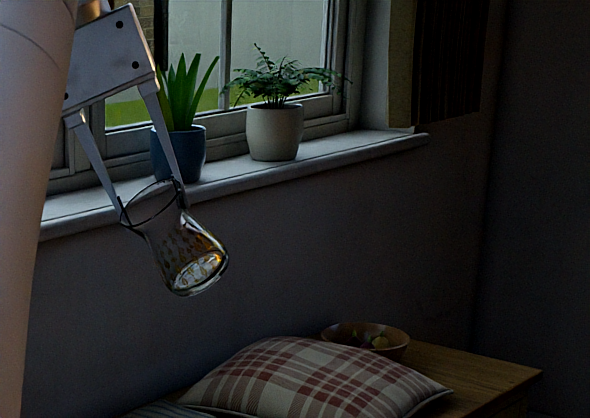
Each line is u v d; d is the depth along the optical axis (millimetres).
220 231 2104
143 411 1866
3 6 427
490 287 2904
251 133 2229
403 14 2229
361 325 2207
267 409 1819
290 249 2283
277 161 2230
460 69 2404
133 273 1951
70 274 1839
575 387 2801
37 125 430
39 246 1775
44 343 1830
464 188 2761
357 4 2519
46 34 439
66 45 456
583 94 2628
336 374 1867
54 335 1842
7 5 428
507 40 2730
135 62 867
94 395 1946
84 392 1925
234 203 2116
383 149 2402
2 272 401
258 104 2283
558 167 2707
